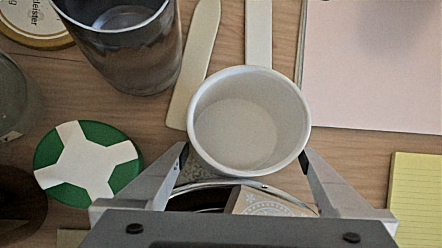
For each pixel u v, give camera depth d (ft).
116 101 1.035
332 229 0.455
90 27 0.589
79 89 1.021
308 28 1.075
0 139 0.914
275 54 1.087
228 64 1.070
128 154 0.805
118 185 0.805
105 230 0.434
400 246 1.127
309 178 0.753
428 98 1.130
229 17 1.065
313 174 0.715
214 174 1.076
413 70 1.121
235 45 1.071
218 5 1.046
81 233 1.013
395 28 1.108
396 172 1.119
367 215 0.517
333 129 1.118
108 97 1.032
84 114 1.025
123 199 0.535
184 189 0.926
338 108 1.096
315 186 0.690
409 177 1.121
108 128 0.798
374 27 1.100
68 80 1.017
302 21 1.086
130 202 0.527
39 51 1.004
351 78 1.097
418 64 1.122
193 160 1.067
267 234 0.439
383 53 1.107
